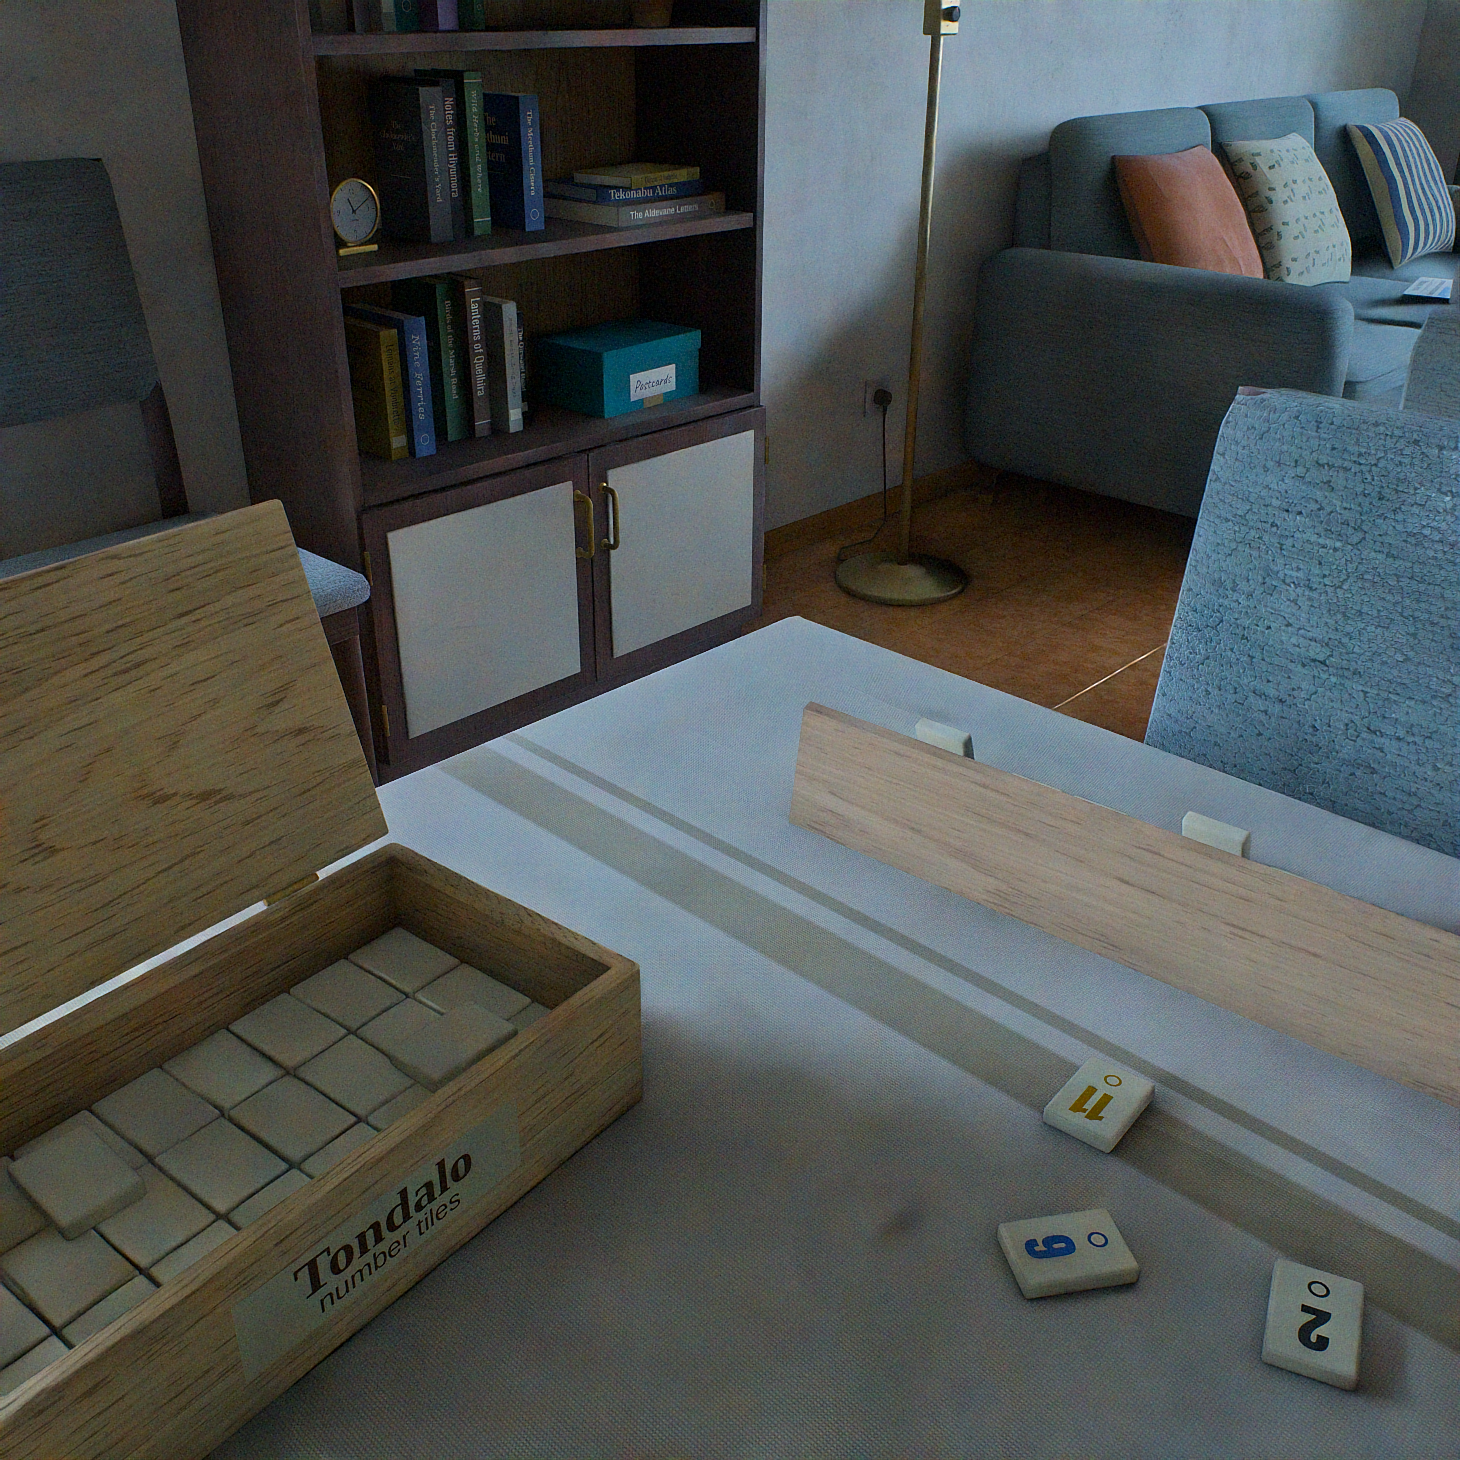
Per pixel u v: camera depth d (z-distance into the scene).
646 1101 0.539
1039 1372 0.435
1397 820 0.792
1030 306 3.219
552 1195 0.497
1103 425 3.187
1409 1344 0.444
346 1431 0.416
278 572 0.548
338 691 0.568
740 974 0.609
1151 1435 0.416
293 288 1.936
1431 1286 0.464
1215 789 0.752
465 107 2.083
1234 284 2.917
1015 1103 0.540
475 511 2.144
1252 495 0.816
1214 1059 0.562
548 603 2.311
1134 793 0.748
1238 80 4.029
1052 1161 0.513
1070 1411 0.423
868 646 0.914
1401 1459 0.409
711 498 2.509
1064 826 0.620
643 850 0.696
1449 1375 0.434
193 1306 0.387
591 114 2.444
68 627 0.488
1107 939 0.619
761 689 0.857
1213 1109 0.537
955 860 0.661
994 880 0.649
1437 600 0.754
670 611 2.528
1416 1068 0.545
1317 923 0.558
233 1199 0.457
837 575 3.074
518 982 0.553
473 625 2.213
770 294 2.946
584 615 2.384
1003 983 0.605
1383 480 0.764
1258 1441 0.414
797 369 3.081
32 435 1.981
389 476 2.085
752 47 2.289
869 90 2.962
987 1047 0.568
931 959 0.619
